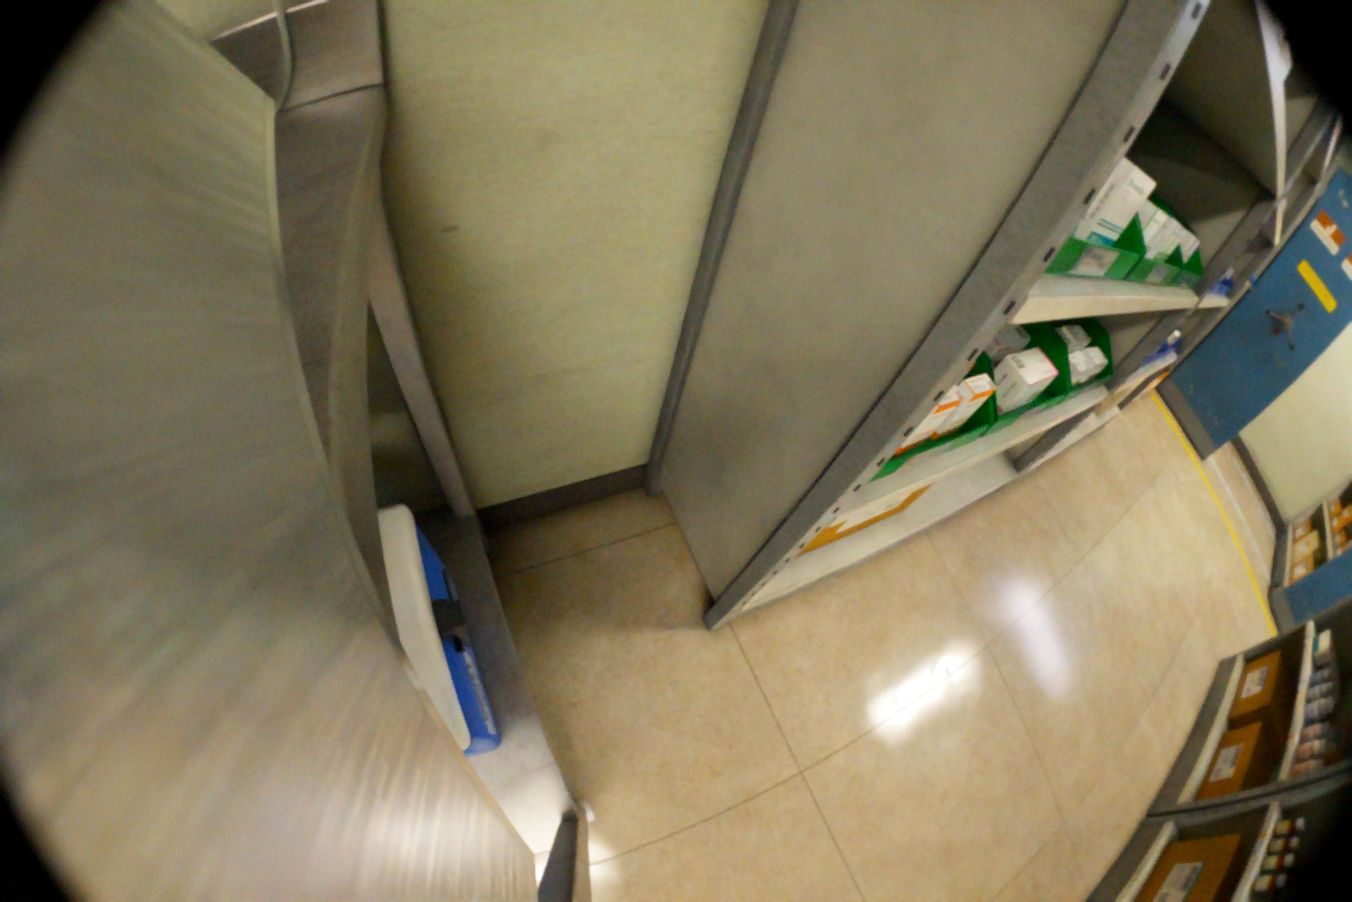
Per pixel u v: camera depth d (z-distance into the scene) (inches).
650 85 15.22
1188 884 17.57
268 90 8.44
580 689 34.73
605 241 21.33
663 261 23.81
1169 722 39.19
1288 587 51.02
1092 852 30.03
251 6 6.00
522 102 13.99
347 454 4.66
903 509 41.09
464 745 16.82
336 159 7.60
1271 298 46.94
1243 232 17.53
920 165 11.64
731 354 25.25
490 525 39.14
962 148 10.15
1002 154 9.16
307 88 9.22
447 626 19.63
